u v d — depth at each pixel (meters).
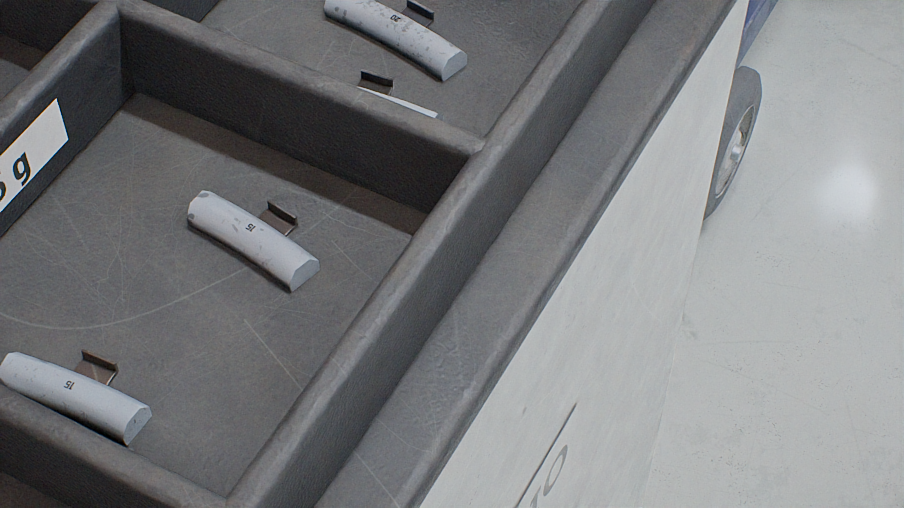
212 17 0.460
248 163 0.425
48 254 0.406
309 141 0.414
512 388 0.452
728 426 1.388
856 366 1.427
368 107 0.393
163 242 0.408
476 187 0.377
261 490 0.325
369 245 0.407
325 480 0.356
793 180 1.566
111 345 0.388
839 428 1.387
